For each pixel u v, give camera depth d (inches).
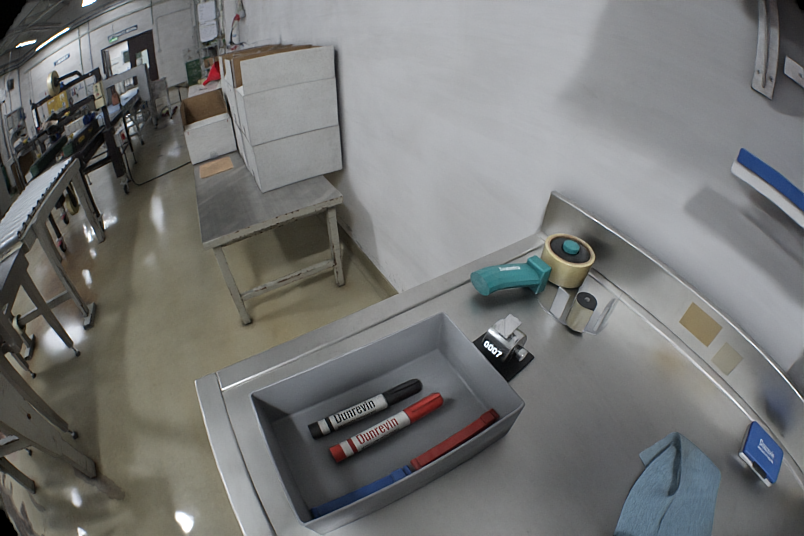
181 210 89.22
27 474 23.85
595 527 10.58
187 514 32.02
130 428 39.71
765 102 9.09
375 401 14.81
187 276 67.47
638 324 19.30
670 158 16.15
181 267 69.70
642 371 16.60
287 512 11.35
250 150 52.36
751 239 12.83
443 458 10.95
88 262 70.48
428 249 46.08
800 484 7.32
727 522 8.58
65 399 39.72
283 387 13.30
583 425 14.50
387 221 53.85
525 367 17.22
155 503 31.81
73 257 72.17
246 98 43.61
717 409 13.93
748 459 10.64
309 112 50.86
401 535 10.99
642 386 15.86
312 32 52.60
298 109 49.50
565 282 21.22
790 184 8.06
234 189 56.10
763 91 8.80
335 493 12.13
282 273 68.98
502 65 24.30
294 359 17.17
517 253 24.16
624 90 16.89
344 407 15.28
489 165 30.65
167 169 115.11
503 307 20.45
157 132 164.15
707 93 12.20
